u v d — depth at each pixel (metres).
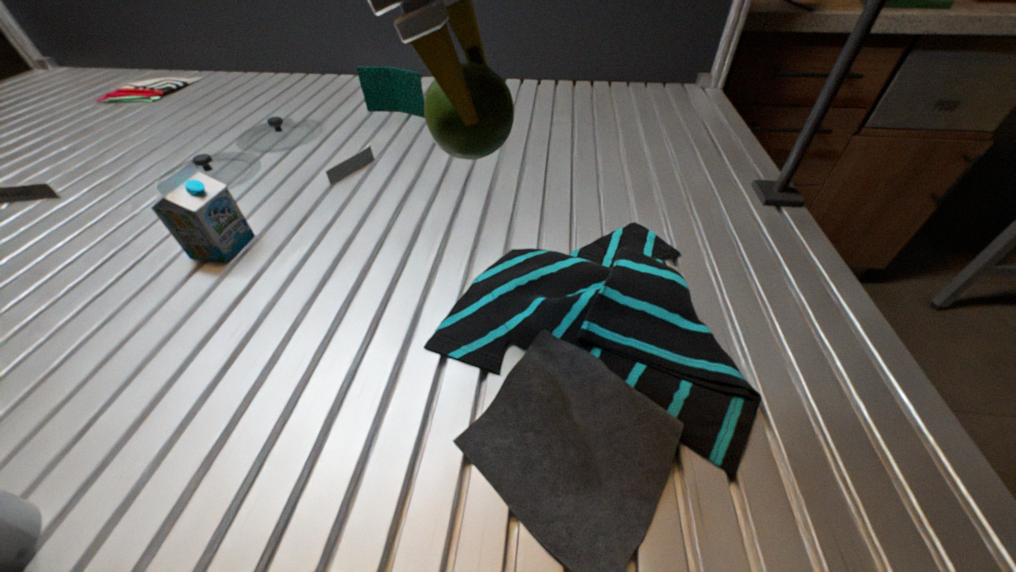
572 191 0.680
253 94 0.987
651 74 1.007
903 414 0.376
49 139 0.816
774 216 0.603
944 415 0.375
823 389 0.396
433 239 0.571
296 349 0.436
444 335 0.442
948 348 1.356
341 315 0.481
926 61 1.028
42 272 0.529
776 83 1.097
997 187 2.069
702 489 0.331
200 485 0.337
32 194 0.646
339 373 0.414
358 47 1.036
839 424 0.370
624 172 0.724
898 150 1.186
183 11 1.020
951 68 1.033
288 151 0.772
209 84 1.041
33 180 0.700
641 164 0.720
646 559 0.297
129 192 0.669
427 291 0.514
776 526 0.312
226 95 0.983
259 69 1.102
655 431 0.348
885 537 0.306
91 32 1.081
